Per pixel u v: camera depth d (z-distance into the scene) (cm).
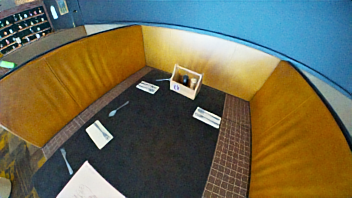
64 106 79.9
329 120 25.4
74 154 46.3
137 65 160.2
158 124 66.8
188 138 61.1
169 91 91.4
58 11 217.1
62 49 63.3
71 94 83.6
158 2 110.1
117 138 57.4
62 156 43.8
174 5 105.6
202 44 113.4
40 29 265.4
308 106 39.9
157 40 137.4
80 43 75.0
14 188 46.7
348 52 37.5
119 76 135.2
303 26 57.1
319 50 57.9
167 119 70.2
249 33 89.8
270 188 41.8
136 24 128.4
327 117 26.8
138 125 65.1
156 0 109.2
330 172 16.7
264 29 79.8
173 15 114.4
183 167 49.1
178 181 44.1
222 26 98.8
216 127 67.3
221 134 95.5
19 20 168.0
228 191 60.4
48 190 29.5
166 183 43.2
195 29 103.0
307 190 22.0
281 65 77.6
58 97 72.3
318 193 17.0
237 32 95.3
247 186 61.6
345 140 16.3
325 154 22.0
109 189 38.1
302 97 46.0
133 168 46.8
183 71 152.6
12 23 155.9
